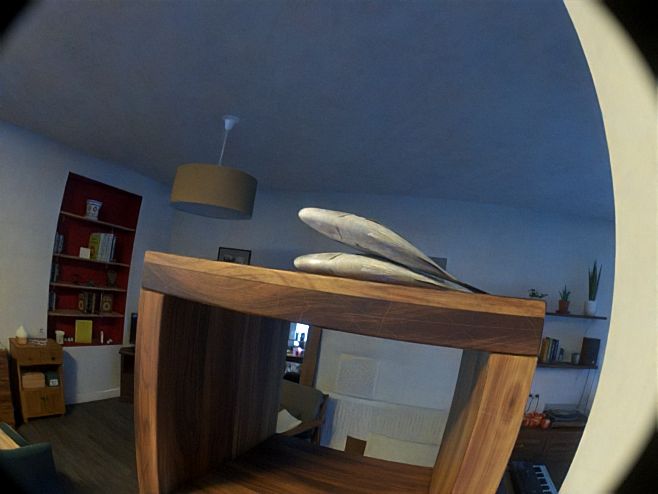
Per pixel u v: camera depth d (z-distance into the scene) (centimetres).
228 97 169.9
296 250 347.5
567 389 235.0
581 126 122.1
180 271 34.8
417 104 151.9
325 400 279.1
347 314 28.1
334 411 301.5
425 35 100.3
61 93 154.1
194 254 393.2
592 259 242.2
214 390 45.0
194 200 163.9
